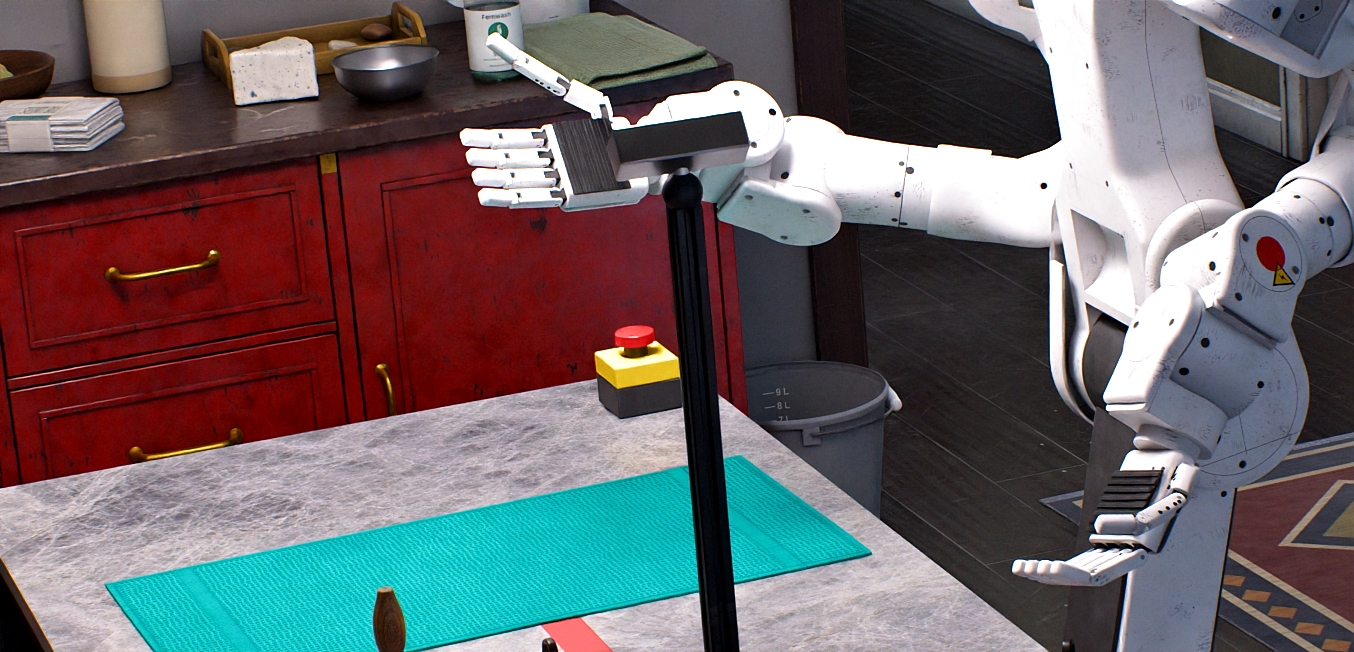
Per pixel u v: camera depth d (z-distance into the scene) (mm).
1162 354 3107
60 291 4784
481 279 4968
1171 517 3048
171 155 4770
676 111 3534
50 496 3864
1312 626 5178
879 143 3606
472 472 3826
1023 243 3561
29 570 3661
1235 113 7654
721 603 2694
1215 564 3515
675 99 3539
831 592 3432
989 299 6737
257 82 4981
